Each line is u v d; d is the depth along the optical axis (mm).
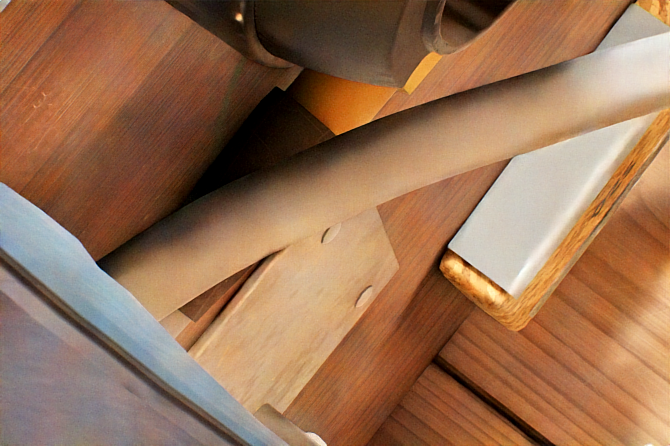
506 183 599
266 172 339
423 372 714
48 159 324
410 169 348
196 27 341
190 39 342
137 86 336
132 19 317
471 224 600
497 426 705
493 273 595
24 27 289
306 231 340
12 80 296
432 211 562
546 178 597
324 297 511
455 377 724
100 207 356
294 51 297
